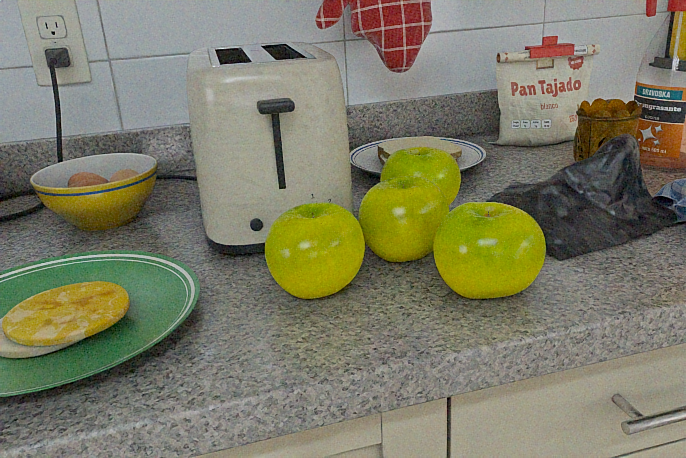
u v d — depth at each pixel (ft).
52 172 2.570
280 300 1.849
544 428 1.910
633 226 2.174
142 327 1.707
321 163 2.073
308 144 2.039
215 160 2.014
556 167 2.892
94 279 1.999
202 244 2.275
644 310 1.687
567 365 1.662
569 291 1.805
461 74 3.479
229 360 1.572
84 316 1.656
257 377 1.499
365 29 2.888
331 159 2.085
